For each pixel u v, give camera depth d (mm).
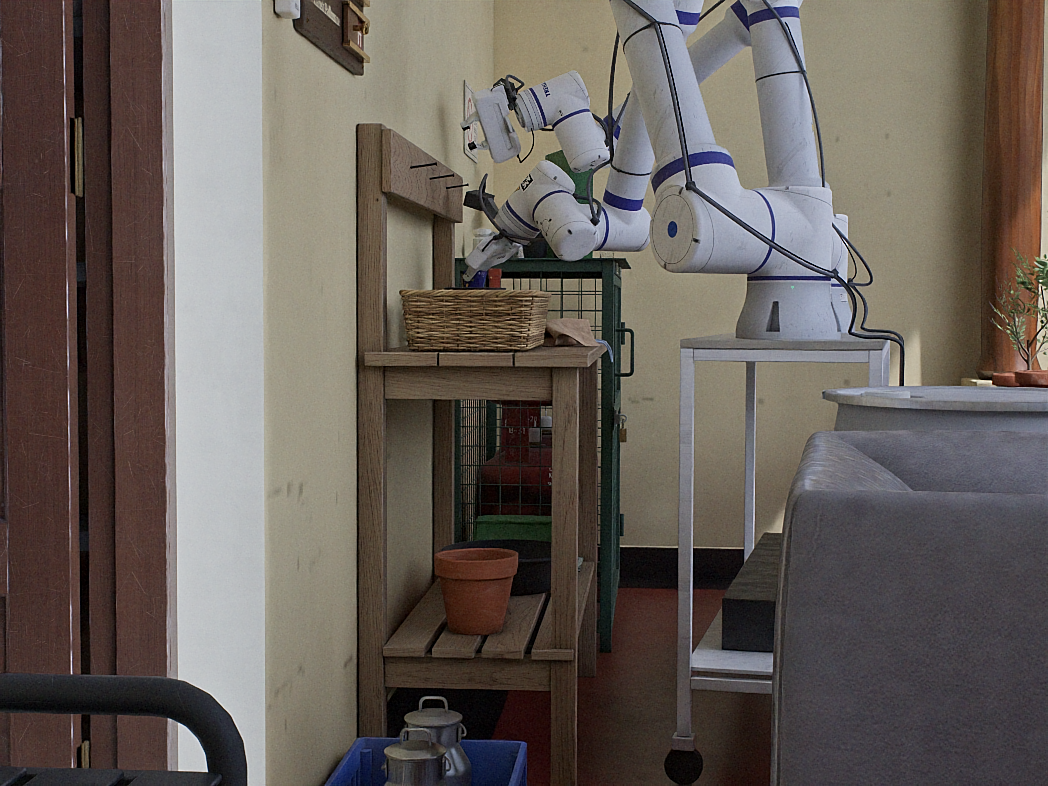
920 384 4972
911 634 1301
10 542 2052
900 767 1307
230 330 2094
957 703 1294
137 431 2064
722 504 5044
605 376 3930
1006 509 1290
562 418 2718
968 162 4924
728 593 3047
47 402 2038
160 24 2033
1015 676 1284
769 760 3028
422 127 3505
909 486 1869
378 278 2732
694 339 2836
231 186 2083
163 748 2084
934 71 4918
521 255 4125
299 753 2327
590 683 3641
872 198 4955
